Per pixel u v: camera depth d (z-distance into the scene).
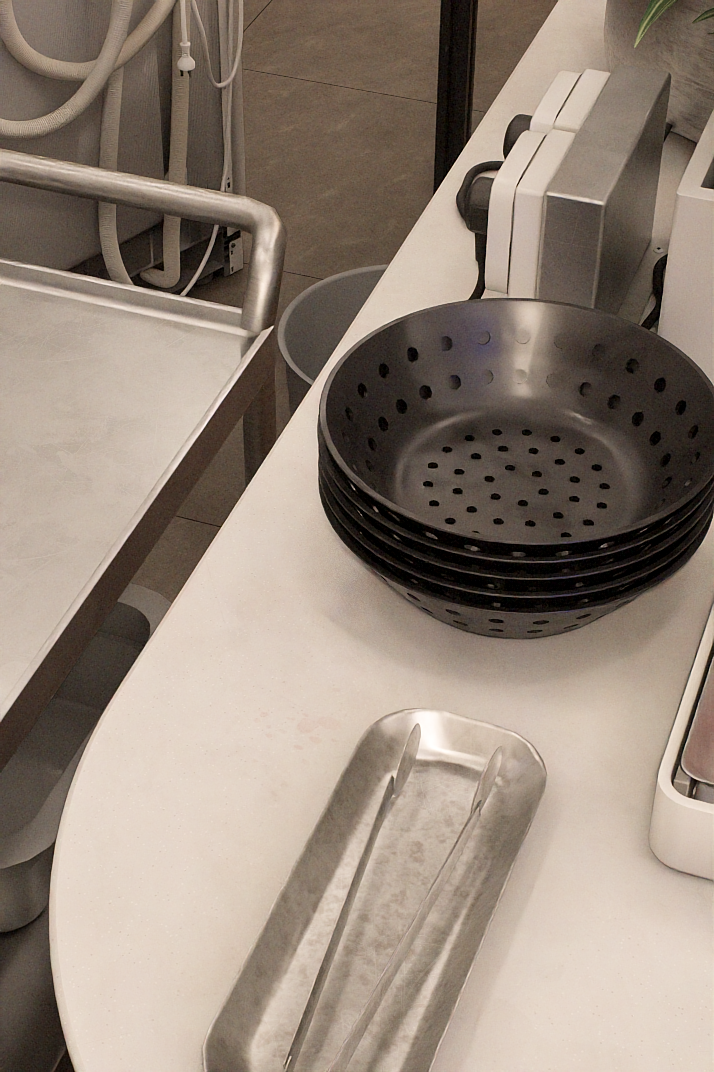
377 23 3.670
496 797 0.998
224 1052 0.869
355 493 1.047
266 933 0.911
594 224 1.201
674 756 0.952
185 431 1.314
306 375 2.341
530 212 1.217
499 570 1.009
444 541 1.011
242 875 0.959
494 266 1.252
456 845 0.945
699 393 1.087
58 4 2.489
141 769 1.013
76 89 2.581
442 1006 0.889
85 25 2.540
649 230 1.386
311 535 1.156
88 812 0.990
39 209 2.635
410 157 3.288
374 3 3.735
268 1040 0.885
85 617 1.170
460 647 1.084
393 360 1.126
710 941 0.931
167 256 2.845
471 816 0.959
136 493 1.264
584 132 1.255
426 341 1.138
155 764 1.015
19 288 1.445
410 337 1.133
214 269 2.979
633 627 1.098
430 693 1.056
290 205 3.166
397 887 0.953
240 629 1.094
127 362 1.375
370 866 0.963
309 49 3.587
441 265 1.382
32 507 1.252
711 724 0.970
